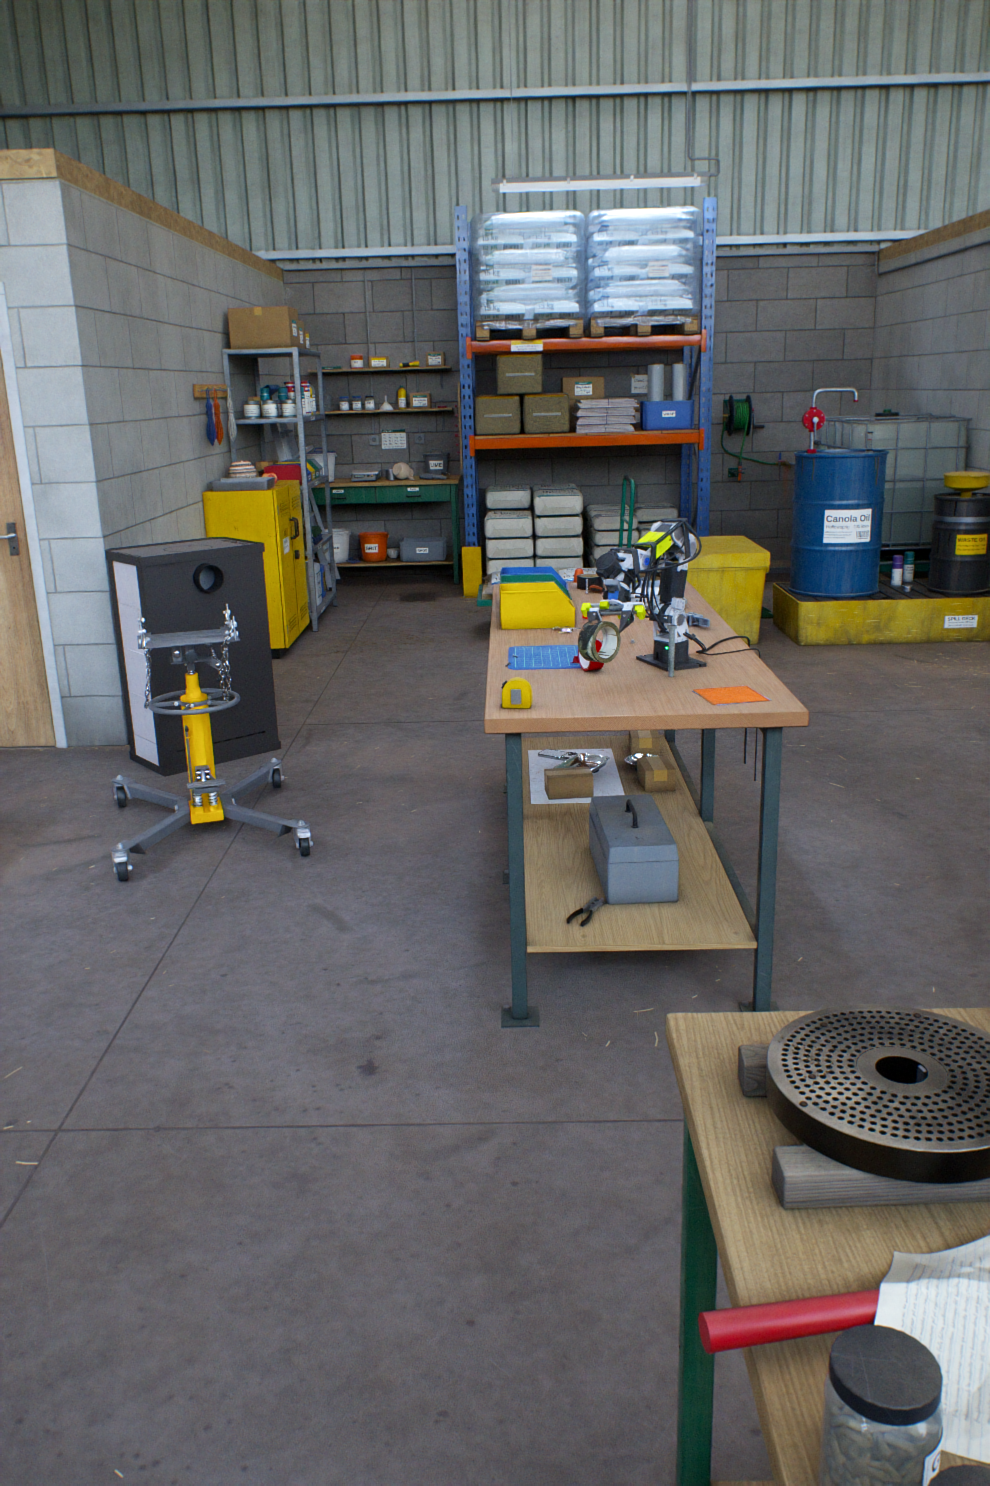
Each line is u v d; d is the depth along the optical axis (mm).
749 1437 1876
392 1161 2573
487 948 3536
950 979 3275
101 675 5603
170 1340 2103
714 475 10371
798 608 7340
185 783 5122
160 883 4078
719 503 10441
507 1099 2784
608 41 9684
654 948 3058
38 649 5572
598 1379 1994
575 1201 2430
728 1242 1047
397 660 7329
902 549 8094
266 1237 2353
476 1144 2622
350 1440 1892
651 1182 2481
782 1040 1224
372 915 3781
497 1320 2126
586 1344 2067
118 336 5700
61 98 9860
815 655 7135
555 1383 1988
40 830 4614
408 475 9945
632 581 3083
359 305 10006
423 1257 2286
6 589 5492
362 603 9327
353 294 9981
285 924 3735
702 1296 1467
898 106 9793
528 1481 1812
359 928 3692
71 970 3476
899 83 9660
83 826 4644
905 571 7900
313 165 10013
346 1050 3011
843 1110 1106
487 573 9407
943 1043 1210
